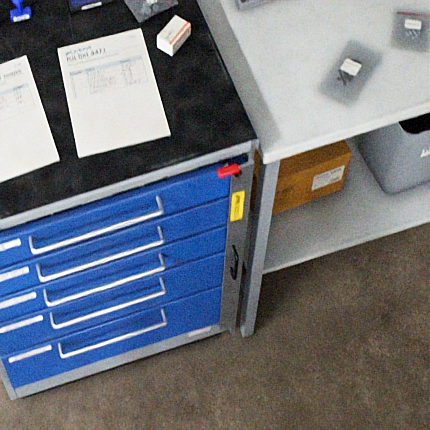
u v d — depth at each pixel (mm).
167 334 2204
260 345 2406
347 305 2440
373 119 1692
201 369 2388
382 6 1858
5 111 1752
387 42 1799
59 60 1816
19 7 1874
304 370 2348
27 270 1768
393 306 2421
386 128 2221
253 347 2405
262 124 1722
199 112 1684
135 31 1831
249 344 2412
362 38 1815
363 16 1849
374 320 2404
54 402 2391
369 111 1704
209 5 1932
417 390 2279
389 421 2242
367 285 2467
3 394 2425
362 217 2345
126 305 1929
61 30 1866
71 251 1758
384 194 2377
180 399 2348
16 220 1613
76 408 2372
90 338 2098
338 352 2365
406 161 2218
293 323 2430
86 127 1699
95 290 1836
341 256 2530
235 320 2233
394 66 1760
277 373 2353
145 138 1663
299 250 2313
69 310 1955
